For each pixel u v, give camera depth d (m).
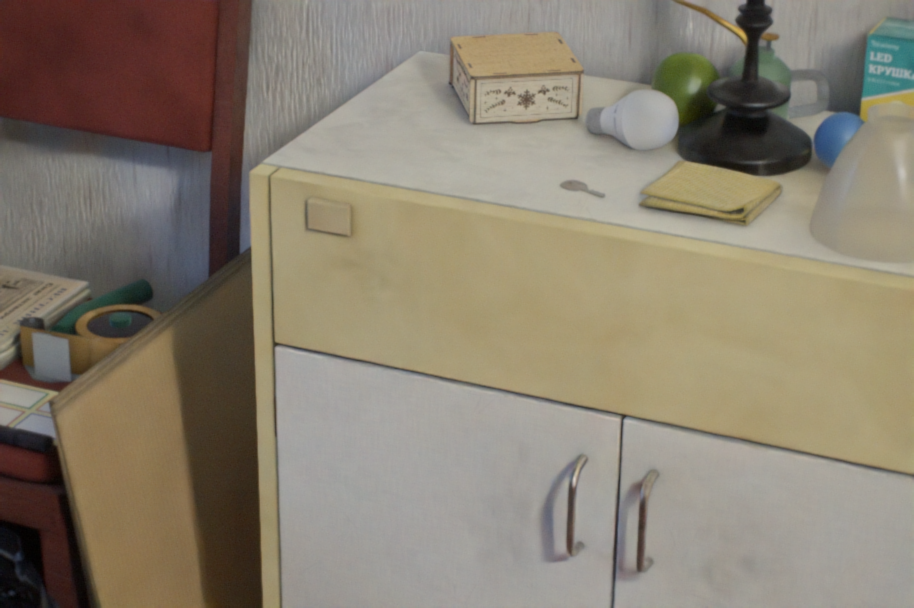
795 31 2.197
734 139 2.034
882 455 1.874
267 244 2.050
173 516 2.334
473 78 2.120
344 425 2.099
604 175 2.026
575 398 1.979
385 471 2.101
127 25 2.445
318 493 2.146
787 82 2.133
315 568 2.186
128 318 2.356
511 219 1.931
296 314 2.069
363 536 2.144
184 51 2.424
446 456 2.064
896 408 1.851
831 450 1.893
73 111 2.502
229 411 2.439
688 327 1.902
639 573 2.027
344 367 2.071
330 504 2.145
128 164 2.606
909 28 2.089
